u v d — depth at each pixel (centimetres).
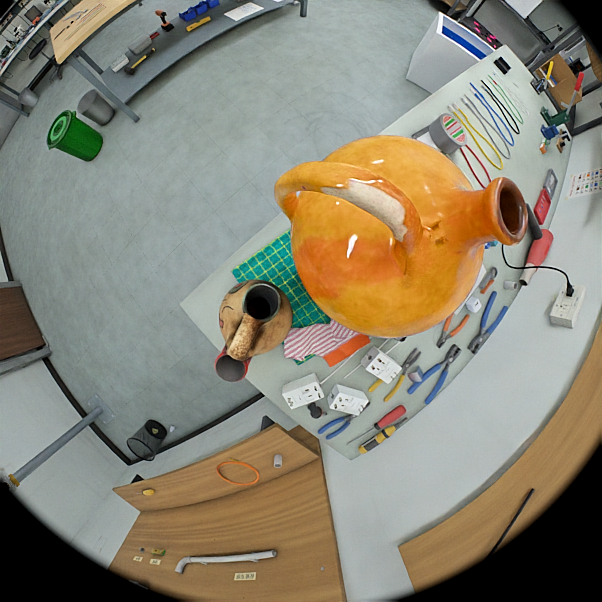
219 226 131.7
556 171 47.3
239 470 51.2
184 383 128.7
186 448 107.7
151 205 132.1
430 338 45.7
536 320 34.3
